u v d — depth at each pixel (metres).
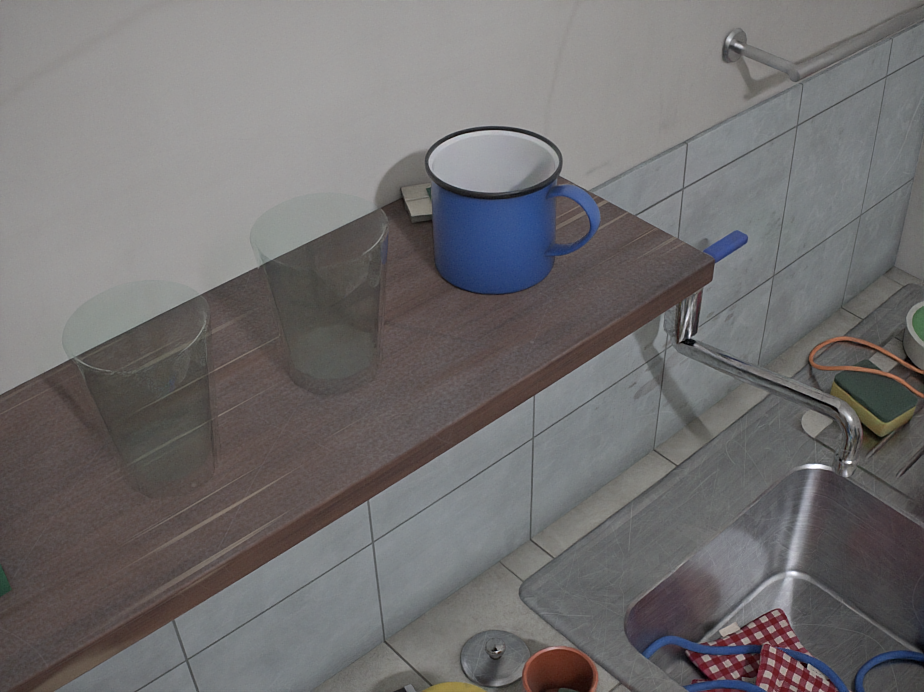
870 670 1.301
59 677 0.548
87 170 0.681
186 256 0.767
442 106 0.868
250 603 0.976
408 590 1.141
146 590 0.580
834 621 1.364
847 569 1.369
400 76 0.824
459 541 1.162
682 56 1.050
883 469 1.332
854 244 1.514
